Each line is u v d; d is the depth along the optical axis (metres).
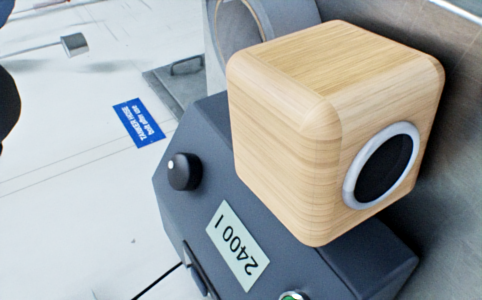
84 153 0.971
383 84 0.193
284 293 0.297
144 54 1.296
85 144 0.993
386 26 0.244
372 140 0.198
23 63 1.245
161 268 0.757
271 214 0.323
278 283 0.313
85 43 1.163
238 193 0.352
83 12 1.498
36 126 1.037
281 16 0.277
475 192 0.234
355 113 0.184
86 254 0.775
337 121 0.179
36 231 0.810
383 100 0.191
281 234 0.314
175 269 0.707
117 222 0.830
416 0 0.219
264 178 0.243
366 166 0.206
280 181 0.225
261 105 0.210
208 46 0.491
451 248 0.268
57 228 0.816
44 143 0.993
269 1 0.276
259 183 0.253
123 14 1.492
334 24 0.253
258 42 0.375
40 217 0.835
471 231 0.248
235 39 0.363
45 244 0.789
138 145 0.990
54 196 0.875
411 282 0.320
